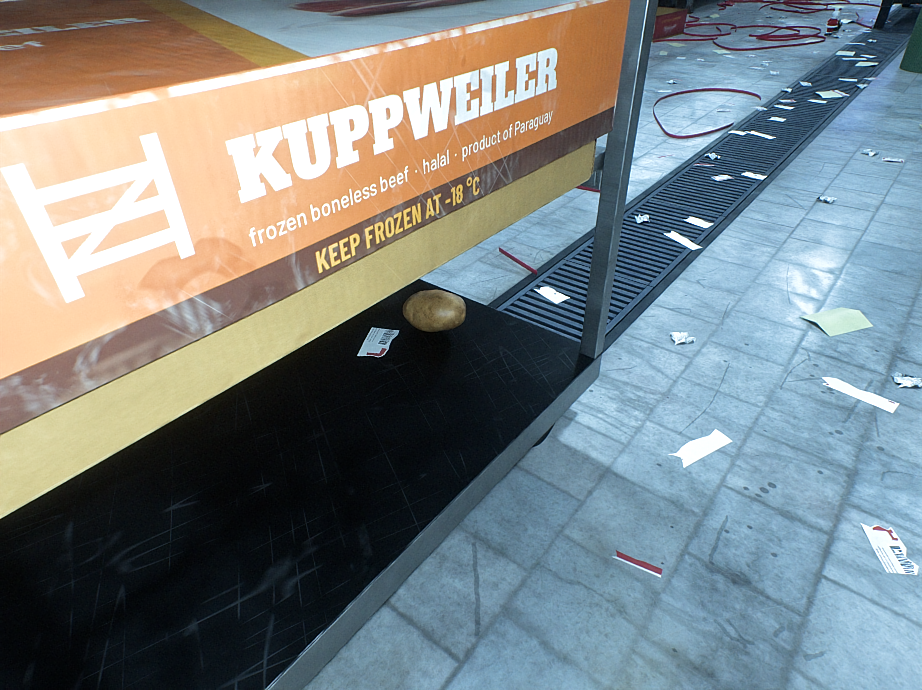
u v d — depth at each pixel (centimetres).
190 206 28.5
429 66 37.4
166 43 35.1
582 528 86.7
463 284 145.4
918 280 141.7
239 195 30.3
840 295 137.1
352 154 35.0
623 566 81.6
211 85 27.4
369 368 84.5
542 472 95.5
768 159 211.8
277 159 31.3
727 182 195.4
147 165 26.4
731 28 432.1
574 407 108.0
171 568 59.1
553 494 91.8
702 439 100.7
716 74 320.6
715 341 123.7
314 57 31.3
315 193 33.9
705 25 450.6
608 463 96.8
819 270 146.7
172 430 75.1
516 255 157.3
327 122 32.9
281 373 84.0
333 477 68.1
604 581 79.8
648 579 80.0
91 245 25.8
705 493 91.5
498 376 82.4
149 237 27.6
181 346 30.8
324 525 62.7
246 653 52.1
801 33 407.8
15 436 27.4
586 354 85.7
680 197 186.4
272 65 29.7
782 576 80.2
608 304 81.5
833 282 141.9
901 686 69.2
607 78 55.4
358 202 36.7
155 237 27.8
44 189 23.8
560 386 80.3
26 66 29.7
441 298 86.9
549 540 85.1
